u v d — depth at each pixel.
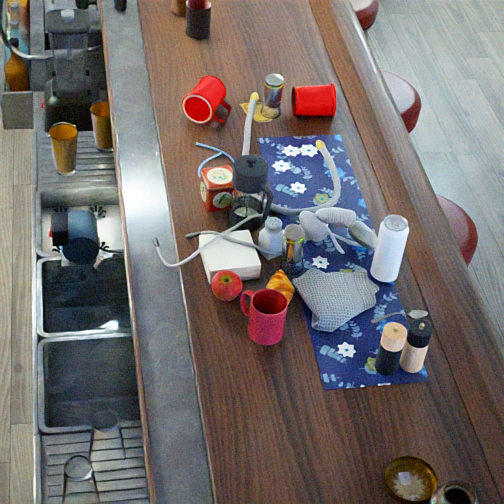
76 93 3.292
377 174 2.676
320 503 1.938
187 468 2.004
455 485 1.911
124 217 2.506
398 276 2.409
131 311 2.281
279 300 2.219
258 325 2.181
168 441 2.047
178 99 2.860
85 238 2.711
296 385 2.143
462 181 4.419
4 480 3.149
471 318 2.283
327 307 2.265
